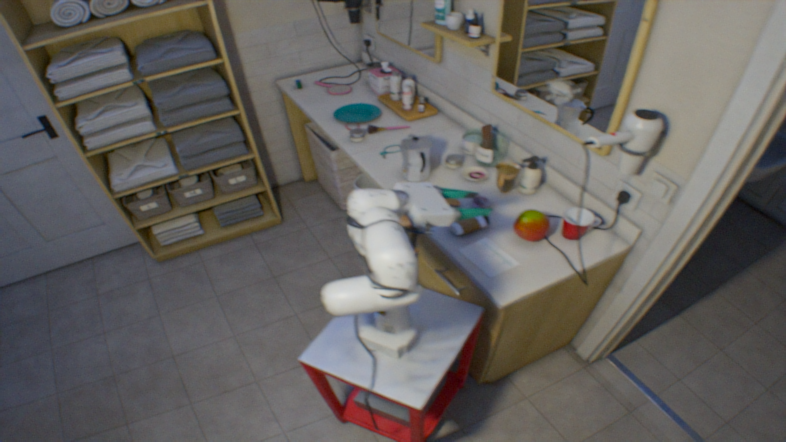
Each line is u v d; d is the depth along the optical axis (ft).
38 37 4.705
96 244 7.996
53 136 6.189
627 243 4.592
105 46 5.425
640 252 4.569
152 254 7.705
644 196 4.209
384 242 2.727
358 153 5.961
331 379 6.245
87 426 5.498
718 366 6.043
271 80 7.859
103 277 7.755
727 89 2.981
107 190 6.413
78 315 7.067
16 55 5.116
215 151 7.051
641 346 6.446
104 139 5.922
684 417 5.473
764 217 8.533
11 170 6.189
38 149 6.211
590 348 6.055
